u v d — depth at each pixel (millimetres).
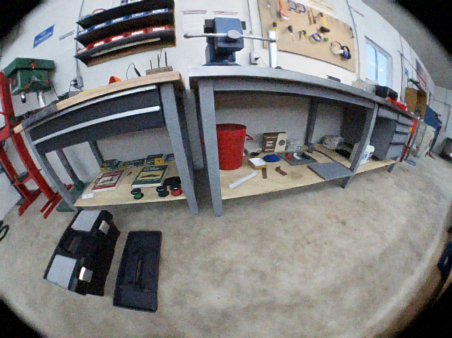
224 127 969
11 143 713
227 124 1058
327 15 530
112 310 294
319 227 734
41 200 965
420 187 786
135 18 433
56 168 1123
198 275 543
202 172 1408
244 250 666
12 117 395
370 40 670
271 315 325
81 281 278
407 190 819
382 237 525
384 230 563
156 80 411
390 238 490
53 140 460
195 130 1236
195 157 1393
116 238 692
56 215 811
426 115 1210
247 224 828
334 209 843
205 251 672
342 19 532
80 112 436
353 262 462
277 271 532
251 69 395
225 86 473
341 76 1041
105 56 668
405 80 984
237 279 517
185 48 795
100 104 446
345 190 1007
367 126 700
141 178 959
